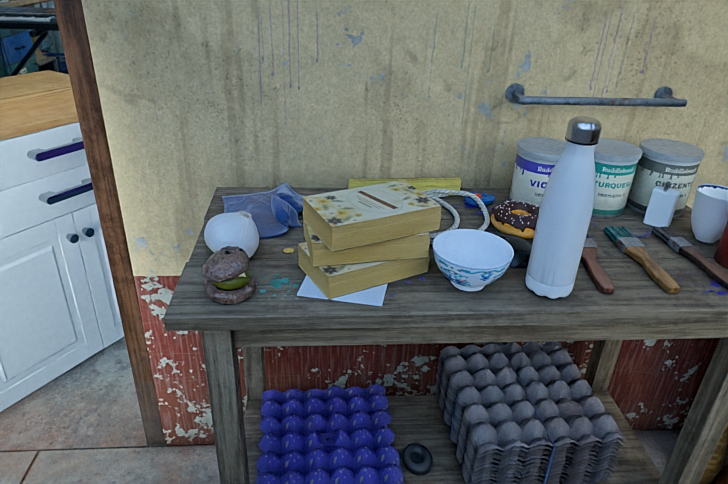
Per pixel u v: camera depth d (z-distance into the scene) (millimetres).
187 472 1444
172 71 1054
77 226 1652
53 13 3302
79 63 1036
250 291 788
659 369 1517
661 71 1122
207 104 1089
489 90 1116
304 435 1231
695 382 1550
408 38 1057
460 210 1086
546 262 791
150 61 1043
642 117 1166
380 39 1054
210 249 917
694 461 1028
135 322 1320
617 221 1068
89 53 1029
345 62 1069
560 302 813
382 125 1134
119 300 1288
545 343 1314
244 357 1265
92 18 1001
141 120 1094
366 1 1020
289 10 1018
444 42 1065
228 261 764
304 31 1037
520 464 1058
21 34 4032
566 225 756
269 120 1113
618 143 1082
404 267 840
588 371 1404
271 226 995
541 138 1094
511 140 1170
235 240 840
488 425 1061
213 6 1006
